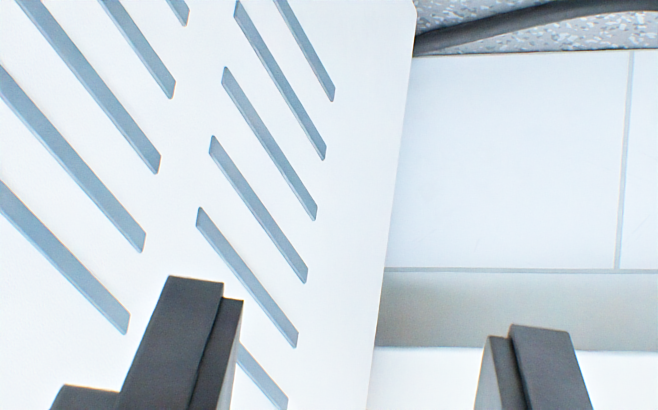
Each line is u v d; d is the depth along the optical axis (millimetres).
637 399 623
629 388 626
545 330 159
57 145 402
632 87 730
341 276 607
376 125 648
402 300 715
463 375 645
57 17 405
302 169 568
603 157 719
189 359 138
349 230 616
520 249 711
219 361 143
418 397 646
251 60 525
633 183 710
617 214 706
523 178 725
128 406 127
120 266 437
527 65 748
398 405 647
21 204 386
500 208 721
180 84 473
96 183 421
